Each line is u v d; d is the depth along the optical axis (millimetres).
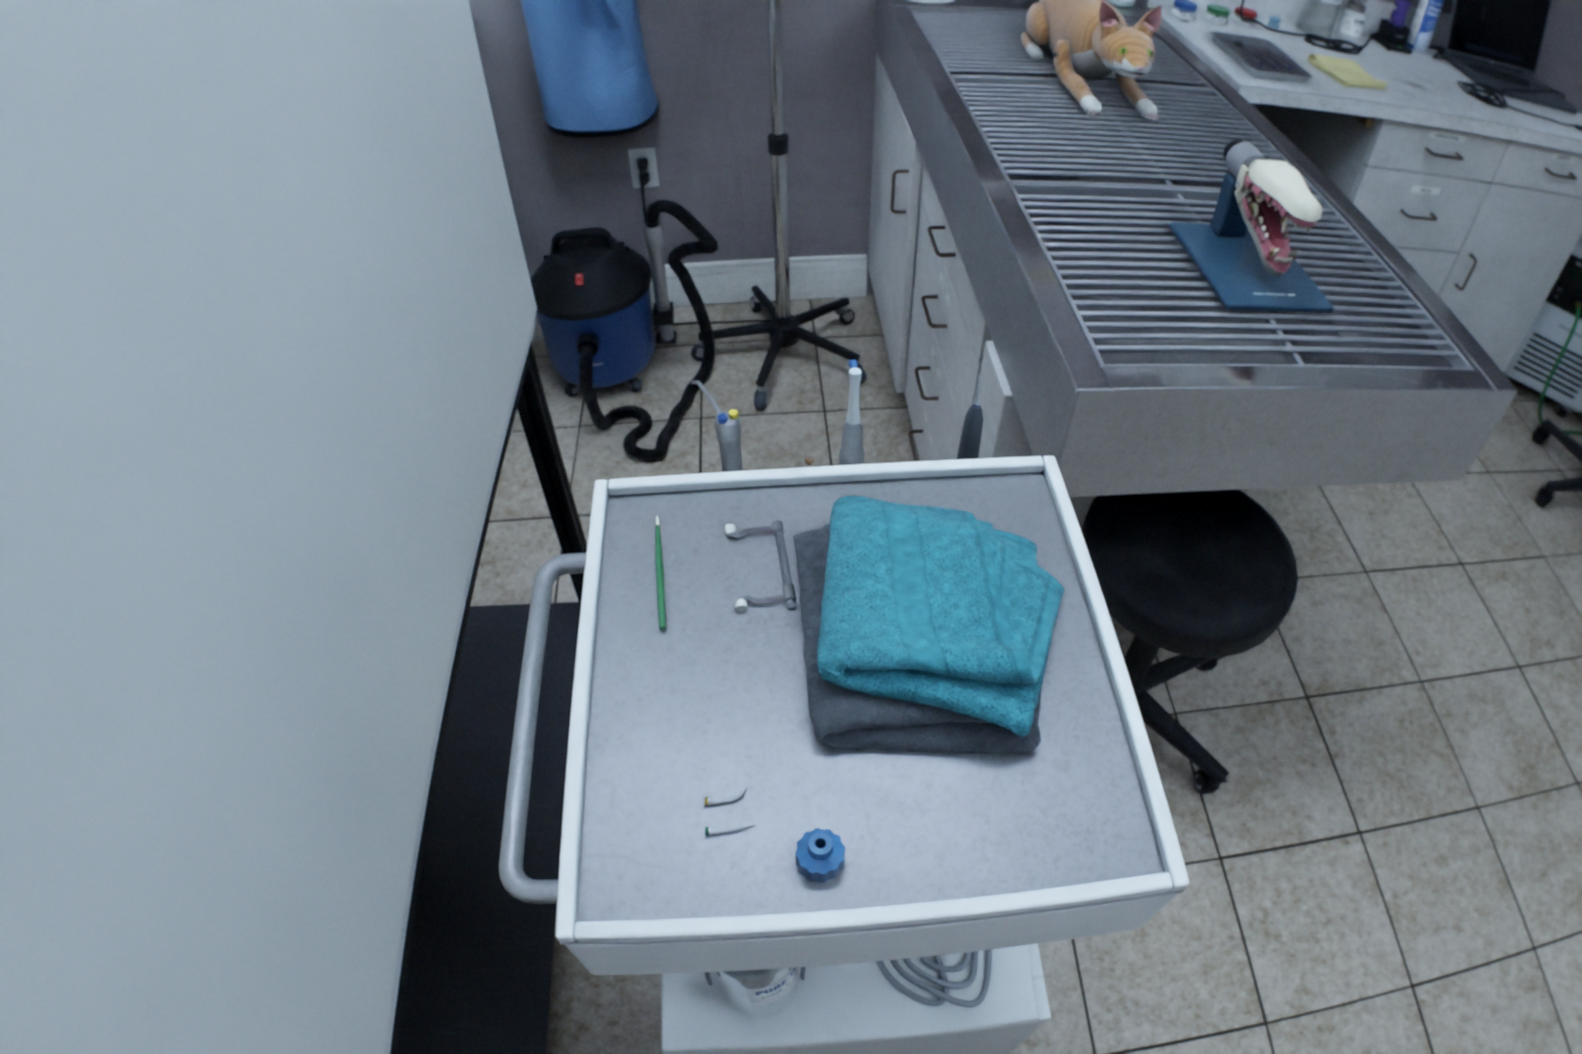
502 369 975
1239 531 1305
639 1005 1356
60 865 290
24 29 258
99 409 334
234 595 445
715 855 573
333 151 554
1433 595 1858
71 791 304
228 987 394
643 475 2124
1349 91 1611
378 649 633
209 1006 375
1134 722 616
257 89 448
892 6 1756
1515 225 1832
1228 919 1417
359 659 600
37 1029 257
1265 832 1517
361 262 610
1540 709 1646
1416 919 1381
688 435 2210
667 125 2142
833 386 2323
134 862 338
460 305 834
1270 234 991
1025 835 577
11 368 278
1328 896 1427
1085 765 609
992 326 1215
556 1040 1314
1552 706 1647
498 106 2051
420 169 717
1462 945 1338
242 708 446
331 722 550
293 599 511
